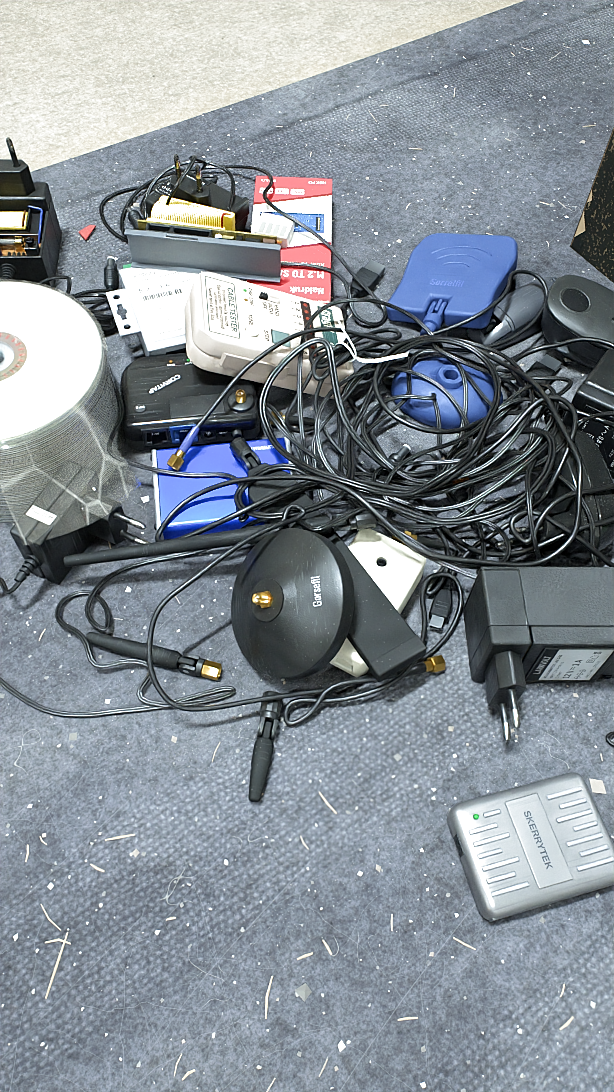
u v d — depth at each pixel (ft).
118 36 2.502
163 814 1.305
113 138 2.246
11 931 1.214
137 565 1.531
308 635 1.313
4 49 2.444
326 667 1.442
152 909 1.234
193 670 1.401
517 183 2.164
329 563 1.318
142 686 1.395
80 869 1.260
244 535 1.442
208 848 1.280
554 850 1.238
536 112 2.329
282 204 1.982
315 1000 1.179
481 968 1.206
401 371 1.706
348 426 1.601
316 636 1.307
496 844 1.242
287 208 1.975
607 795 1.341
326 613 1.301
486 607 1.331
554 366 1.803
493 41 2.510
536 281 1.865
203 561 1.547
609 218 1.891
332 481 1.459
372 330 1.874
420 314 1.827
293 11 2.605
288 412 1.657
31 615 1.479
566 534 1.468
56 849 1.274
